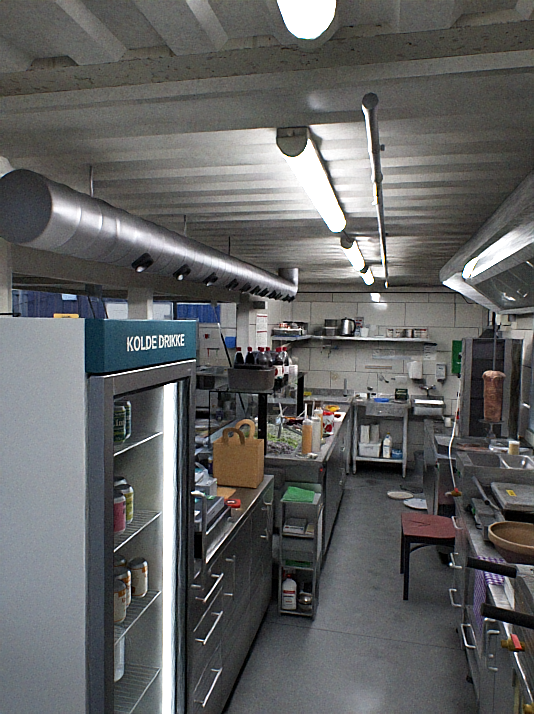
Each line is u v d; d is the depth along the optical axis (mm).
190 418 1781
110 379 1259
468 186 2090
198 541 2166
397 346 6903
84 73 1134
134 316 2911
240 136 1504
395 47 1006
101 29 990
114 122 1474
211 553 2220
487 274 4010
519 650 1528
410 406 6908
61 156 1784
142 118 1441
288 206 2468
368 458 6593
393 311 6890
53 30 966
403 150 1602
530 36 960
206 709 2195
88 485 1263
